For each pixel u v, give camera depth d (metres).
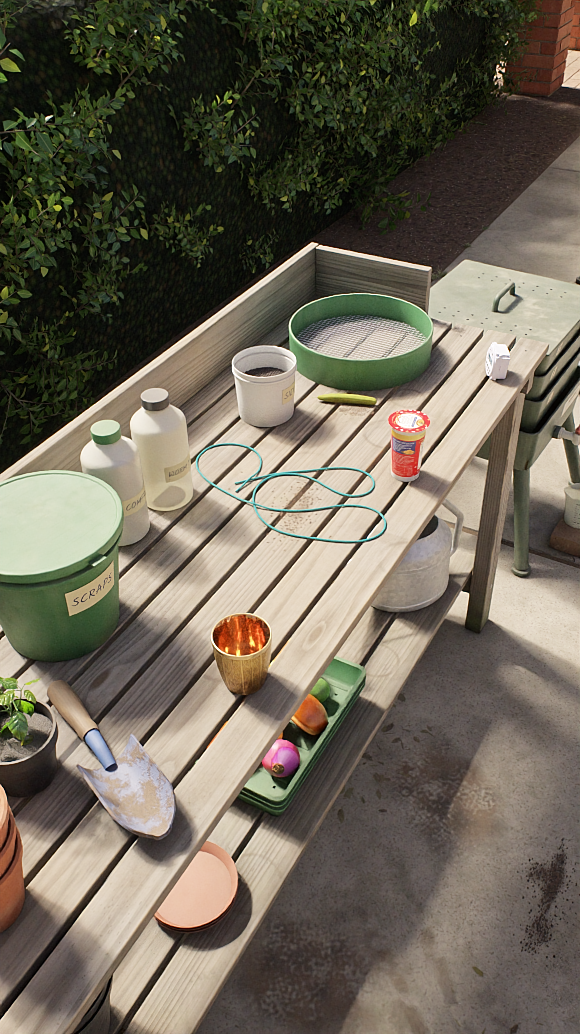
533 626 2.460
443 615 2.217
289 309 2.094
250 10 3.541
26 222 2.784
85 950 0.973
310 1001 1.718
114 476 1.395
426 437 1.710
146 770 1.120
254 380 1.679
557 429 2.580
